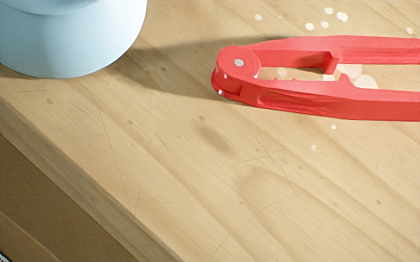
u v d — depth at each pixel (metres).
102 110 0.595
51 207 1.050
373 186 0.602
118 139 0.583
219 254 0.545
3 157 1.079
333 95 0.615
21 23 0.563
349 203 0.589
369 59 0.670
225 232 0.556
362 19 0.702
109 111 0.596
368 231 0.578
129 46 0.613
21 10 0.550
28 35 0.566
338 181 0.598
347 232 0.574
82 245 1.028
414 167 0.619
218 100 0.621
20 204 1.044
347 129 0.628
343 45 0.652
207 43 0.652
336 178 0.600
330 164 0.606
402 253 0.573
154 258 0.556
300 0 0.701
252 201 0.574
